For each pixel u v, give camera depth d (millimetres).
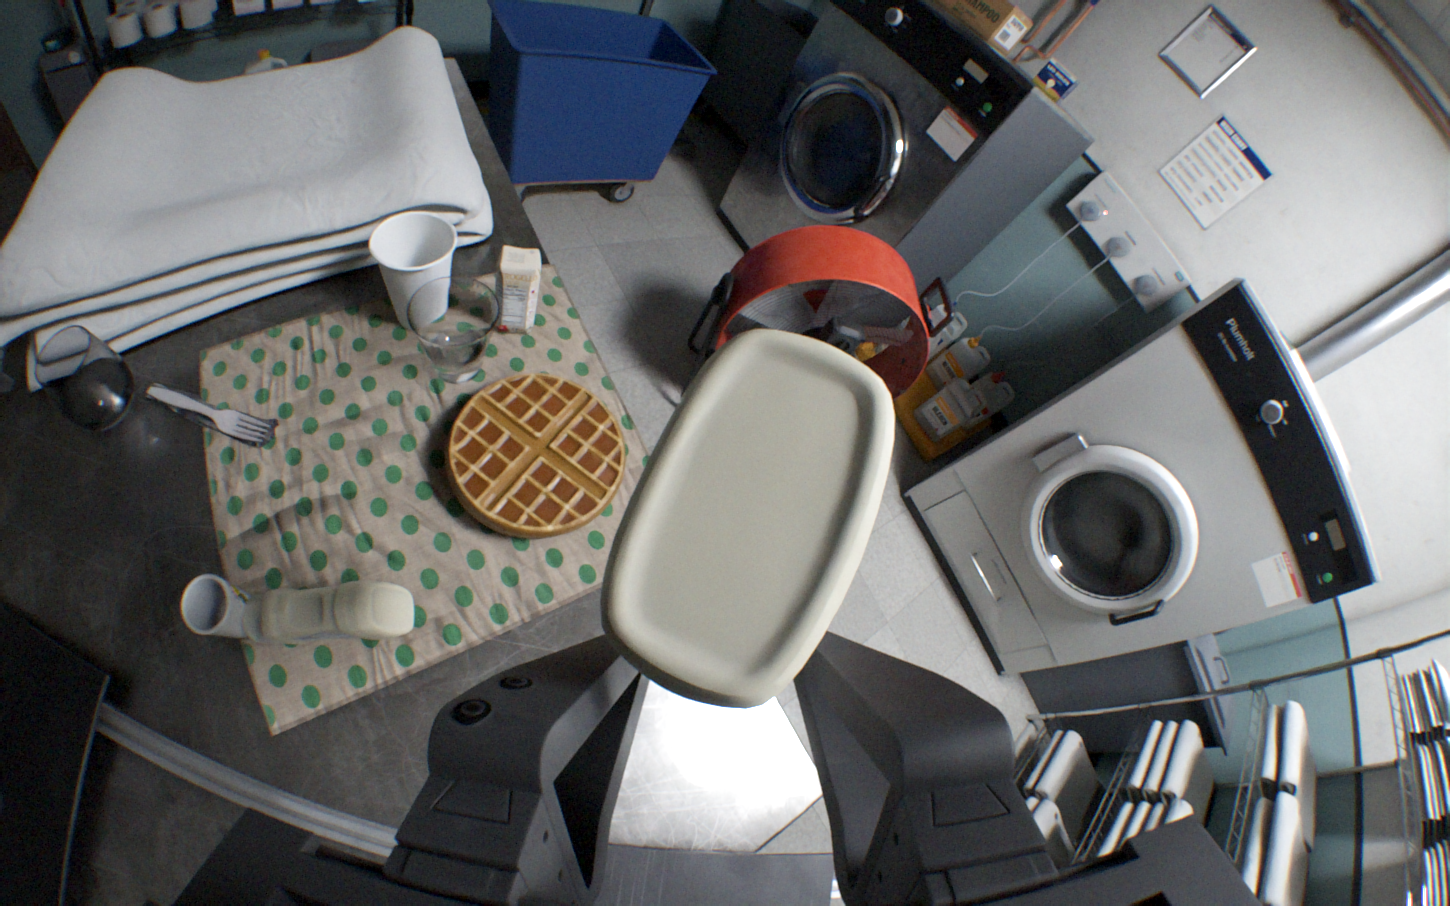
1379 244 786
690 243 2065
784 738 475
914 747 63
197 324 365
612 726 105
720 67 2259
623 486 516
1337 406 1094
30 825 121
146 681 244
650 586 78
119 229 263
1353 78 619
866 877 71
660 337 1770
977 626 1825
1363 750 726
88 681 199
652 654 75
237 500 339
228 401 361
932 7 1082
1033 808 1314
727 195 2125
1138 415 1123
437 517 422
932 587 1835
